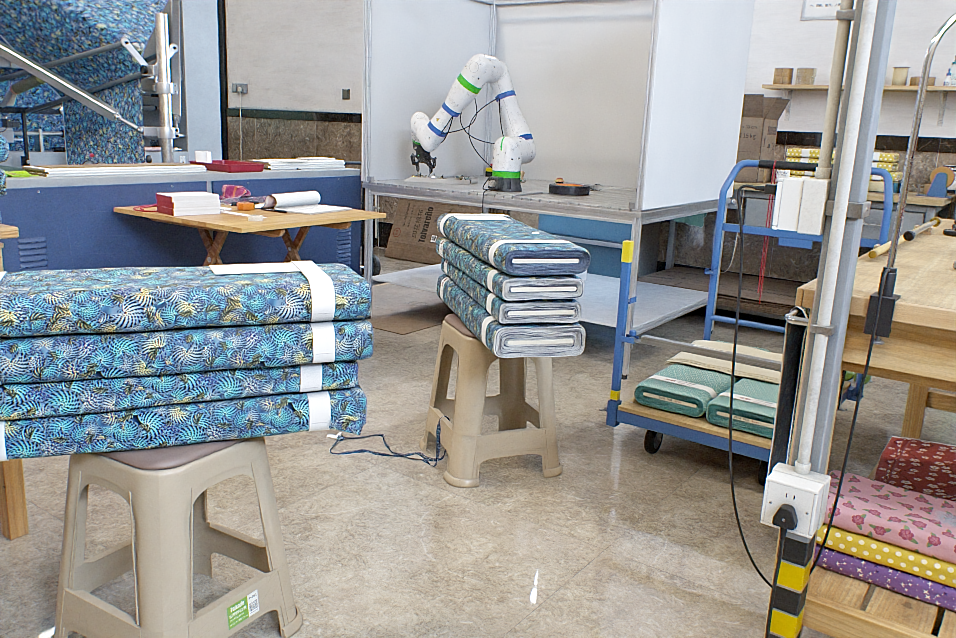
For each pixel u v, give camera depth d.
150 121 5.698
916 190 4.268
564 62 4.642
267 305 1.448
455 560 2.010
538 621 1.778
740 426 2.446
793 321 1.583
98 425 1.413
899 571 1.594
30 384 1.360
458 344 2.430
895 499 1.694
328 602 1.814
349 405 1.572
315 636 1.694
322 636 1.695
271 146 7.410
